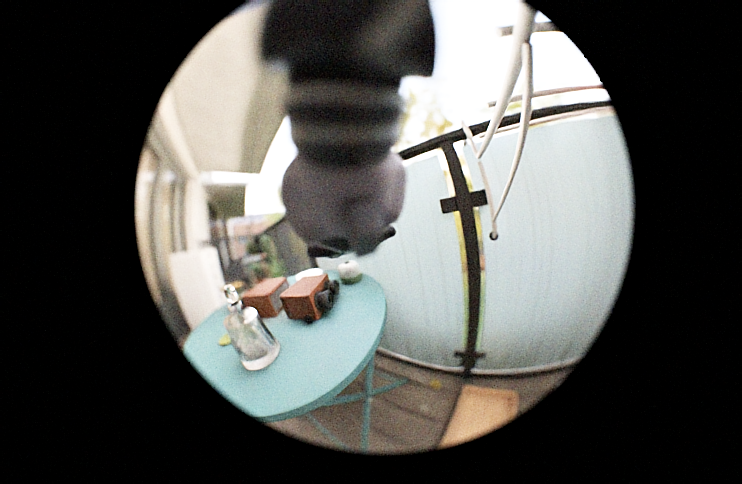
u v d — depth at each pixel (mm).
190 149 687
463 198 304
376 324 180
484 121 247
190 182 931
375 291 300
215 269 801
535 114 164
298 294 204
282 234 1212
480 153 219
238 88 592
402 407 181
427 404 176
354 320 195
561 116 78
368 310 224
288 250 1079
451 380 264
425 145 342
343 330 168
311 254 109
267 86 789
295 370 75
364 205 57
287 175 55
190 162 780
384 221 89
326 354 113
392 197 81
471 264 295
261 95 850
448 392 208
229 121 871
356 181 54
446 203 335
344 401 102
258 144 1592
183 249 669
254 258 1709
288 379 58
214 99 484
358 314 213
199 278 444
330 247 102
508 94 63
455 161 308
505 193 153
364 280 376
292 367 78
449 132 302
